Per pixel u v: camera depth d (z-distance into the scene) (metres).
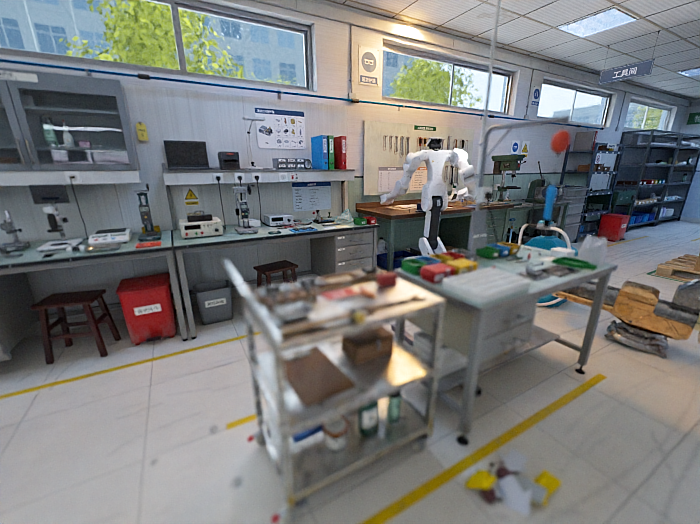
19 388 1.933
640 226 7.134
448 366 1.722
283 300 1.146
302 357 1.406
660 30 3.653
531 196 4.673
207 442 1.543
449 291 1.451
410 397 1.839
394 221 3.201
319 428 1.384
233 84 2.773
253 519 1.203
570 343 2.083
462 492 1.299
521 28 3.582
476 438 1.558
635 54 4.432
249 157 2.995
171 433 1.597
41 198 2.127
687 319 2.135
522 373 2.049
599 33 3.731
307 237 2.739
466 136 4.237
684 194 7.760
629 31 3.677
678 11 3.211
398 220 3.235
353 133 3.457
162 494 1.297
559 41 3.958
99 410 1.752
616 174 5.710
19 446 1.526
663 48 4.211
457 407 1.530
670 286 3.533
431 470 1.394
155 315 2.382
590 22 3.557
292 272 2.907
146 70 2.527
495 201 4.513
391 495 1.288
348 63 3.226
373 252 3.133
